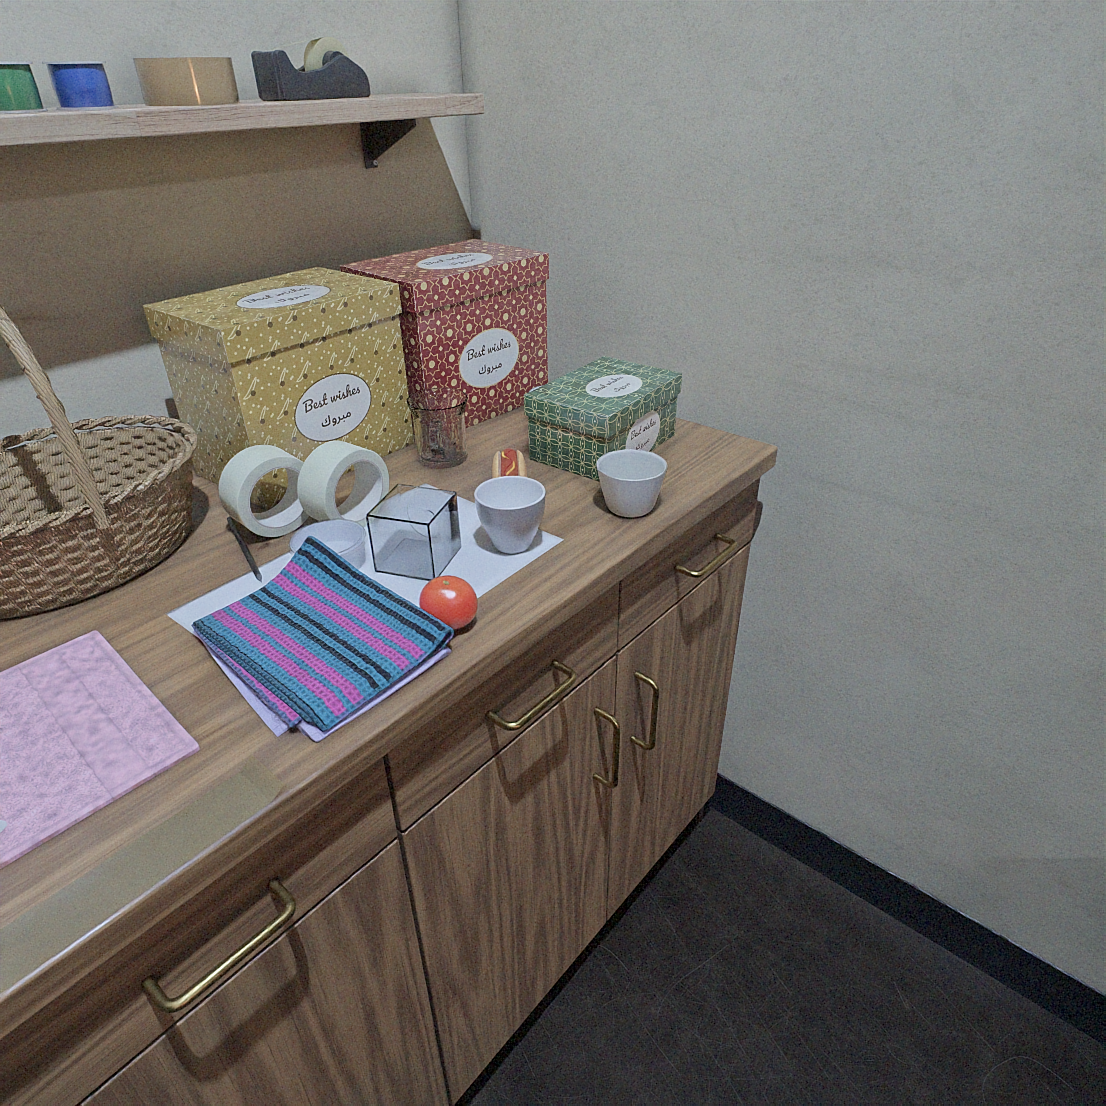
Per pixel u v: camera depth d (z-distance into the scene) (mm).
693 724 1352
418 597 839
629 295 1285
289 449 1009
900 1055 1263
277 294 1014
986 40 841
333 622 767
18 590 789
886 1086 1225
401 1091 979
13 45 859
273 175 1131
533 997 1213
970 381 995
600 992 1354
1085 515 972
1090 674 1050
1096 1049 1267
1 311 724
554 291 1387
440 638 736
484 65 1284
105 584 845
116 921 528
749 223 1100
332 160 1193
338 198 1223
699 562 1132
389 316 1068
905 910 1448
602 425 1018
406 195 1318
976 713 1186
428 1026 975
